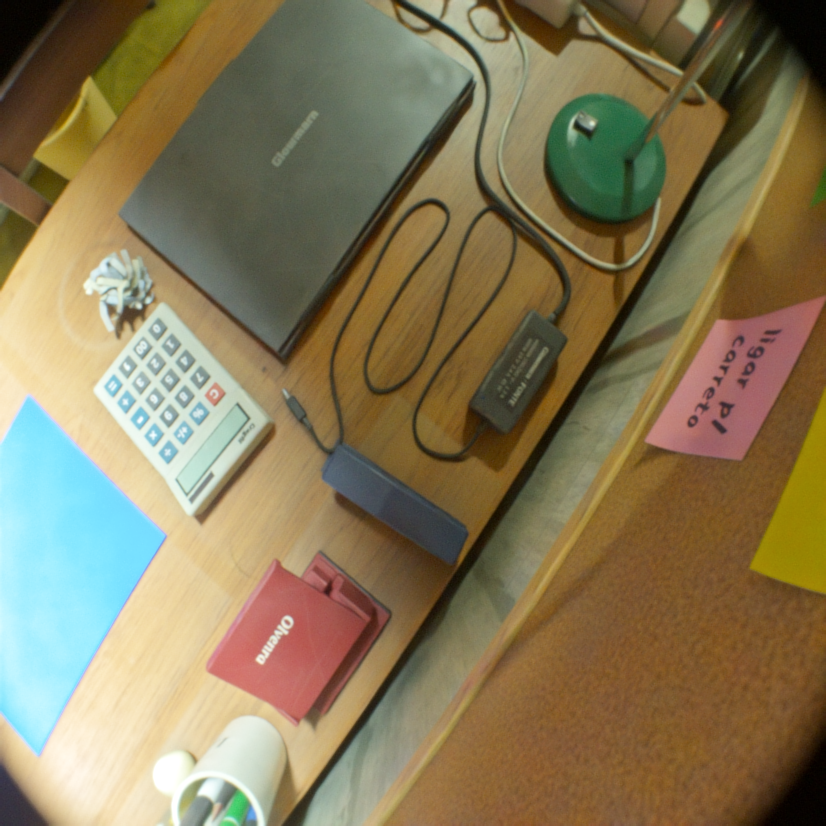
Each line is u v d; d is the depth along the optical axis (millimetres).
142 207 435
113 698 422
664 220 455
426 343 446
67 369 445
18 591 426
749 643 112
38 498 433
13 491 434
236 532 434
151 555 429
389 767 329
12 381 445
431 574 431
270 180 436
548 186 457
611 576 200
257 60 446
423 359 442
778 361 170
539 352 416
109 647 425
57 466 435
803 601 103
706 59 294
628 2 470
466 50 469
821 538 106
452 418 441
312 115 440
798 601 105
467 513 434
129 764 417
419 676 405
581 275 451
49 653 422
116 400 430
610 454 272
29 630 423
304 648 363
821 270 171
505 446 439
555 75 467
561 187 445
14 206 421
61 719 419
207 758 349
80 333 448
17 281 453
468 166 459
